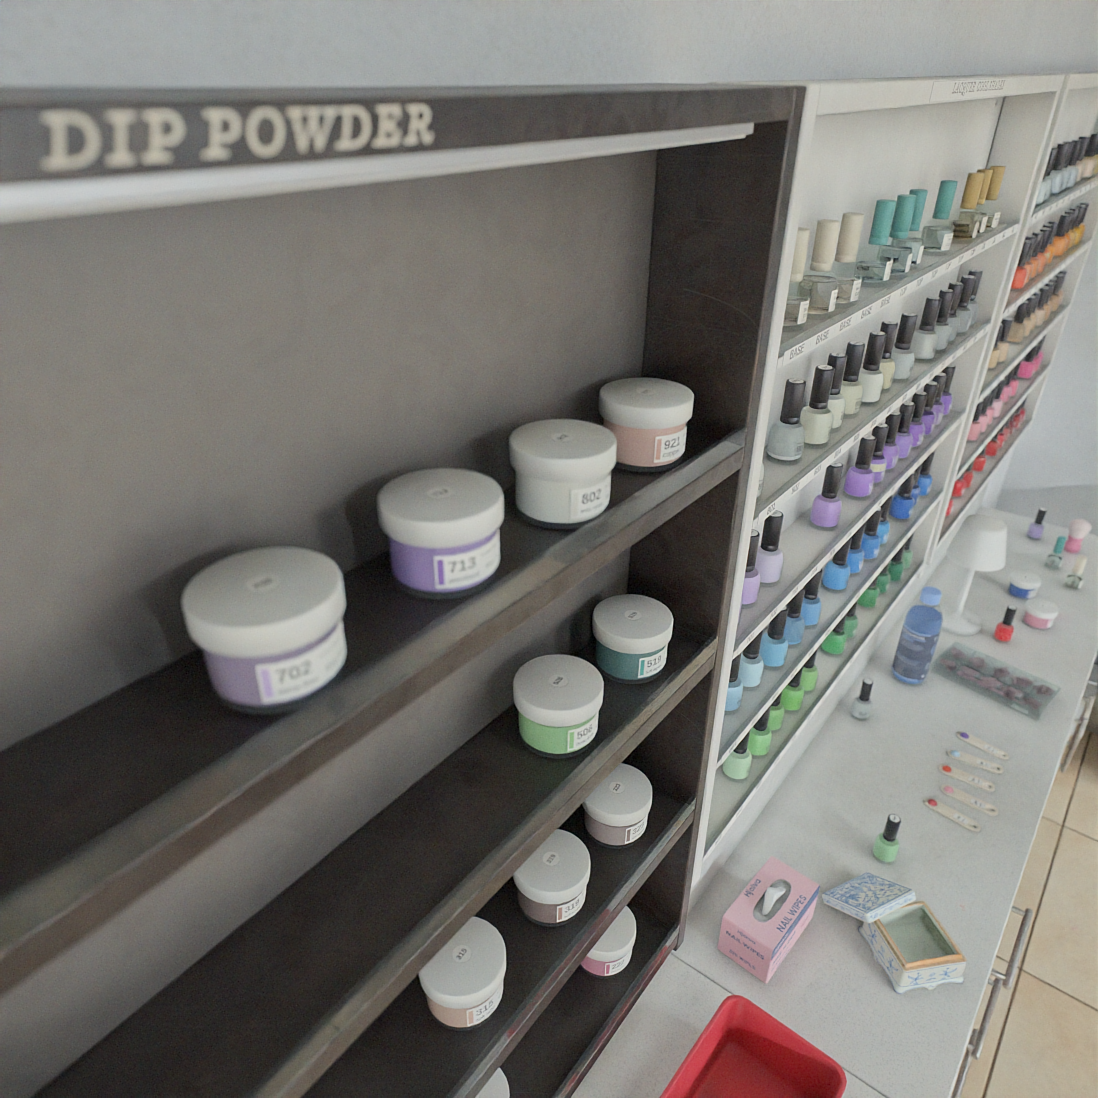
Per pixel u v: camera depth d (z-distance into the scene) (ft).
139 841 0.870
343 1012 1.277
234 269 1.025
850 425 2.819
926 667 4.959
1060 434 7.827
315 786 1.445
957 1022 3.268
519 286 1.460
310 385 1.169
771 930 3.355
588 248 1.585
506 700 1.870
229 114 0.685
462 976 1.762
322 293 1.138
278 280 1.078
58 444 0.925
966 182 3.261
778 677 3.036
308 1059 1.218
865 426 2.789
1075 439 7.769
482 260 1.366
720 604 2.011
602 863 2.183
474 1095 1.729
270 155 0.726
